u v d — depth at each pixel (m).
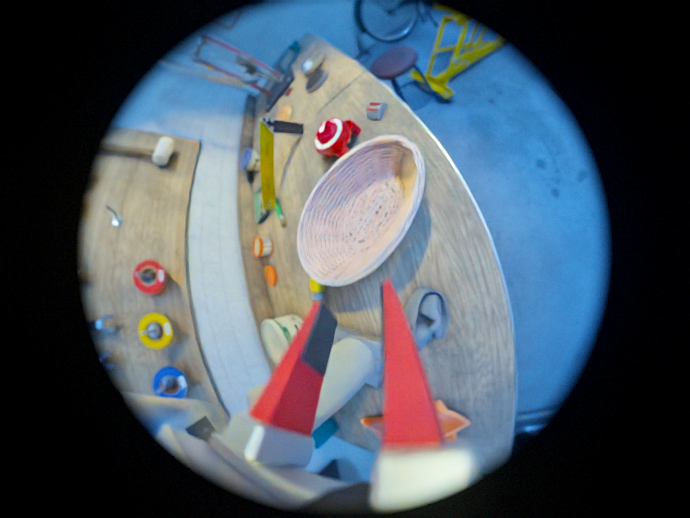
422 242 0.224
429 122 0.924
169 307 0.271
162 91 0.296
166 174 0.329
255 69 0.307
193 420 0.069
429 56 0.779
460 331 0.185
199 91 0.467
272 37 0.794
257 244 0.461
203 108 0.486
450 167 0.190
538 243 0.565
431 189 0.211
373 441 0.263
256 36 0.722
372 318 0.276
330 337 0.071
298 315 0.412
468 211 0.181
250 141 0.665
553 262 0.500
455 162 0.858
